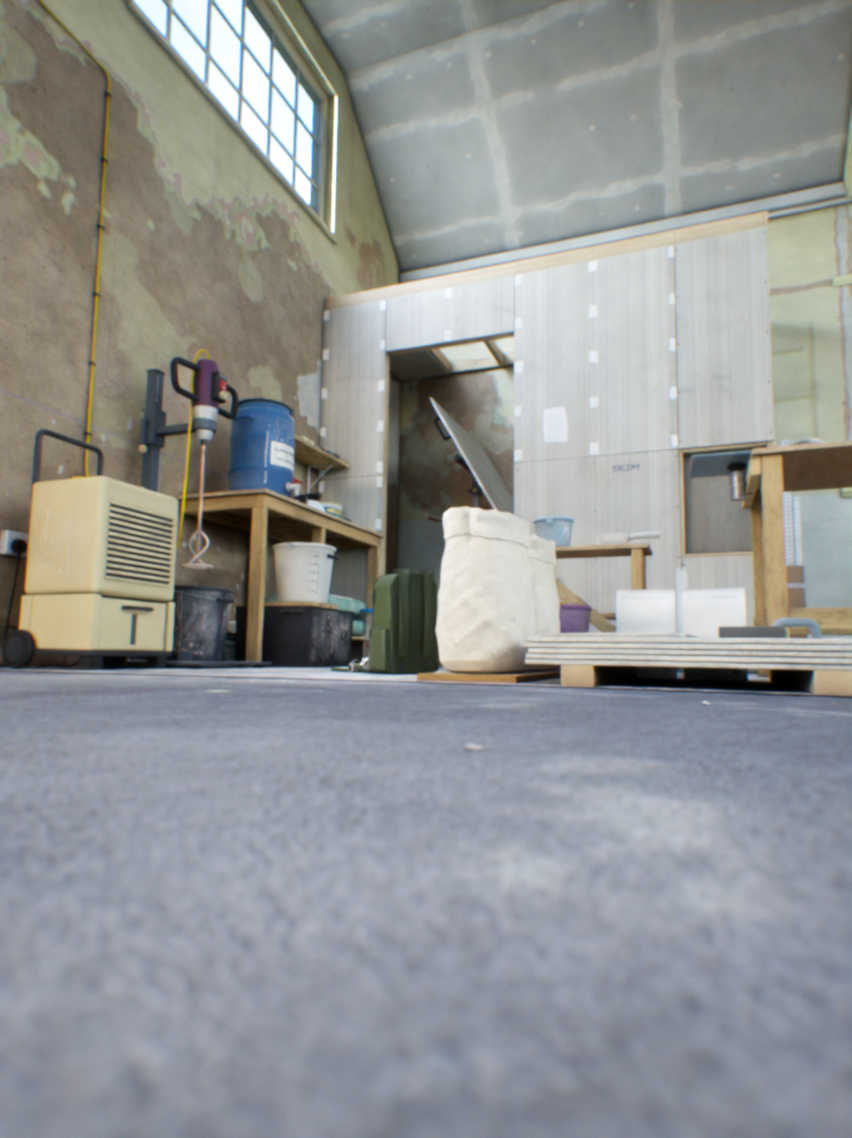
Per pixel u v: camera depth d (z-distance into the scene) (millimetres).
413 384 6077
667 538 3898
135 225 3275
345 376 4772
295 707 854
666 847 245
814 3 4427
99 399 3044
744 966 151
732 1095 107
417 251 6044
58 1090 106
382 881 202
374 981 141
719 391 3885
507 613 1779
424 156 5531
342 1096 105
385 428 4650
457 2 4719
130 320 3225
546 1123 100
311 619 3255
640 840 253
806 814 303
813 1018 130
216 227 3826
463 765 419
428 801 314
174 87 3557
